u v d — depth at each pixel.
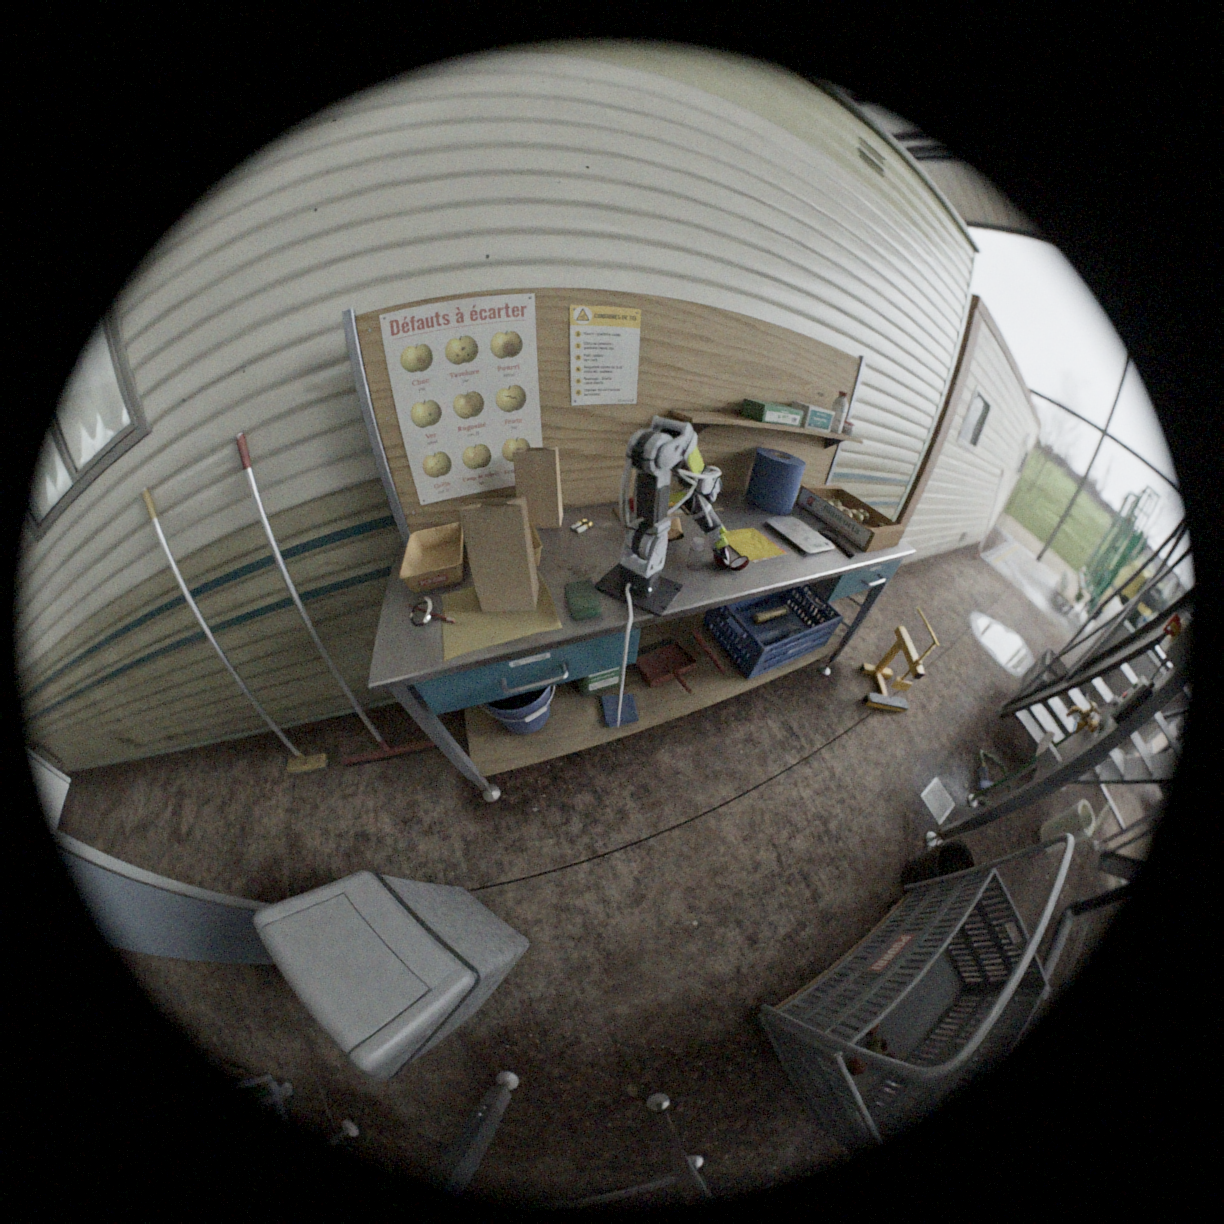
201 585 0.713
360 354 0.532
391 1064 0.183
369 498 0.870
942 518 2.424
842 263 0.650
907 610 2.160
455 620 0.703
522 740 1.210
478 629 0.685
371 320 0.487
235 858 0.782
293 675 1.166
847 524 1.032
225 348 0.351
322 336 0.494
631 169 0.388
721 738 1.454
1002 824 0.875
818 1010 0.441
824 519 1.130
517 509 0.572
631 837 1.147
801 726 1.479
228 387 0.426
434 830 1.114
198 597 0.726
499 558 0.638
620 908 0.950
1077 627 2.136
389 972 0.317
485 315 0.591
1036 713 0.969
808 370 0.938
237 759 1.140
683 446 0.550
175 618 0.703
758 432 1.095
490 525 0.591
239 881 0.716
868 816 1.112
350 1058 0.140
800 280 0.714
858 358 0.924
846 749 1.368
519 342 0.671
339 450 0.728
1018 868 0.664
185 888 0.362
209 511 0.598
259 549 0.782
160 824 0.689
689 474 0.587
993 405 1.446
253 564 0.796
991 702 1.458
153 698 0.791
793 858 1.038
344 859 0.952
